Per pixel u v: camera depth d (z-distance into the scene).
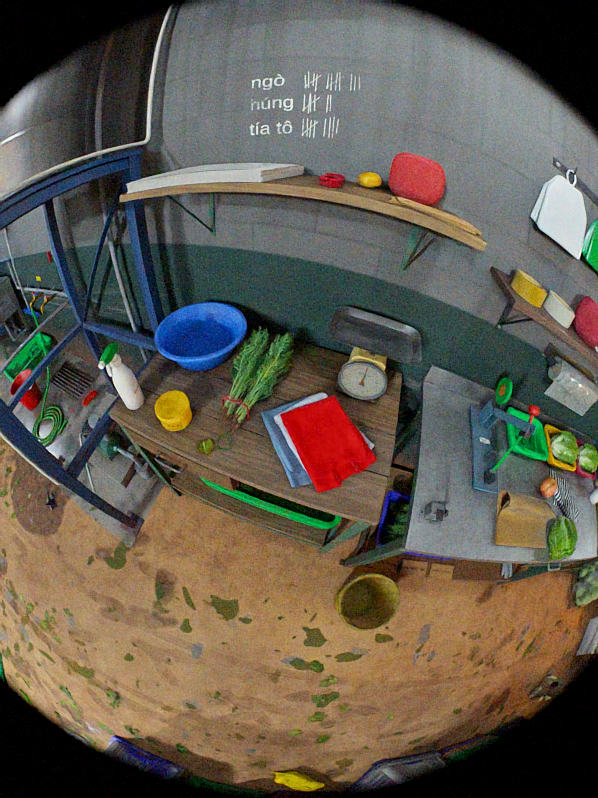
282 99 0.398
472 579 0.949
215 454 0.714
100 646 0.672
